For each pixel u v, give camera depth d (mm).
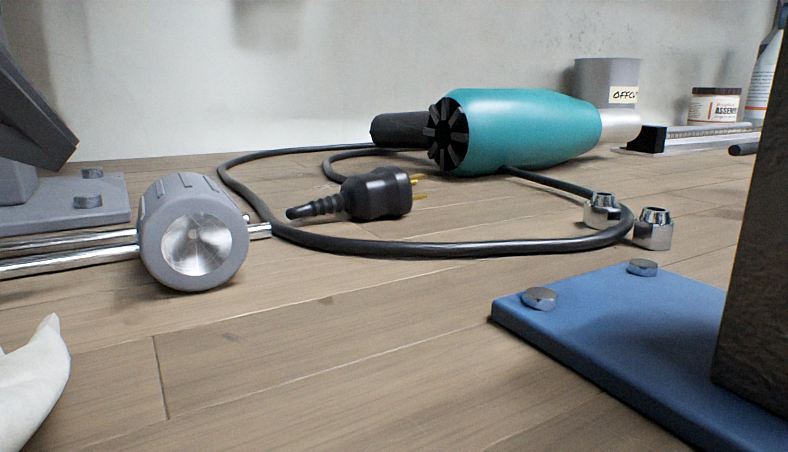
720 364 116
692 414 108
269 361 139
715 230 272
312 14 567
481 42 702
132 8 475
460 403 122
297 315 167
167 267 173
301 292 185
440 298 182
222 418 116
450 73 687
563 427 114
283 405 121
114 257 210
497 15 705
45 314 166
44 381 102
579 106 440
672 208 320
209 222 181
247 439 109
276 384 129
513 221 284
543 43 764
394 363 139
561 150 427
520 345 150
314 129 603
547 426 114
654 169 468
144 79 495
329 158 466
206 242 187
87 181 343
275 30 550
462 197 342
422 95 672
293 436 110
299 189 361
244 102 551
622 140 506
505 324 158
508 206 319
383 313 169
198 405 120
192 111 526
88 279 195
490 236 256
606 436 111
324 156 521
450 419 116
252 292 185
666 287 174
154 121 509
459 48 685
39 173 412
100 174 355
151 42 490
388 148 546
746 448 99
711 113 905
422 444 108
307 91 586
